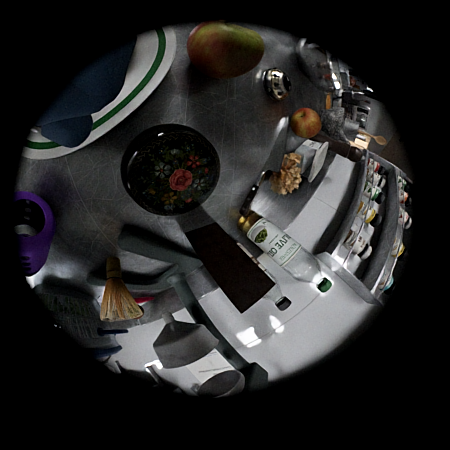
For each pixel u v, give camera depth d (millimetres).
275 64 70
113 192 98
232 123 127
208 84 77
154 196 82
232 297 119
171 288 345
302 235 291
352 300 105
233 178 195
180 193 93
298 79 103
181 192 93
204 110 99
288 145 230
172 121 91
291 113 166
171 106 79
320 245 248
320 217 287
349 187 267
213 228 226
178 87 67
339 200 273
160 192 82
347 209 240
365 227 181
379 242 121
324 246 240
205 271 340
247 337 178
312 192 322
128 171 61
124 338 236
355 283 109
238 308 105
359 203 174
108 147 70
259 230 246
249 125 142
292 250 191
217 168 102
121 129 68
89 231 96
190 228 210
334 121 188
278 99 119
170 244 205
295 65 72
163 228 173
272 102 129
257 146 179
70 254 81
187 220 193
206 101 92
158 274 246
